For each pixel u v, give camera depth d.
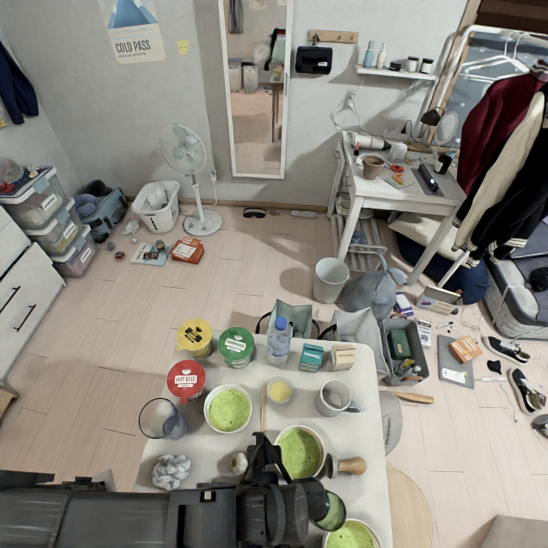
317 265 1.664
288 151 1.999
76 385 1.423
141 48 1.544
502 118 1.120
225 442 0.651
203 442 0.651
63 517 0.227
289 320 1.588
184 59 1.579
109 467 1.170
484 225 1.070
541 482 1.066
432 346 1.552
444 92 1.452
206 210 2.374
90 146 2.125
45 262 1.616
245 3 1.247
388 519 0.535
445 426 1.262
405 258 1.983
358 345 0.818
